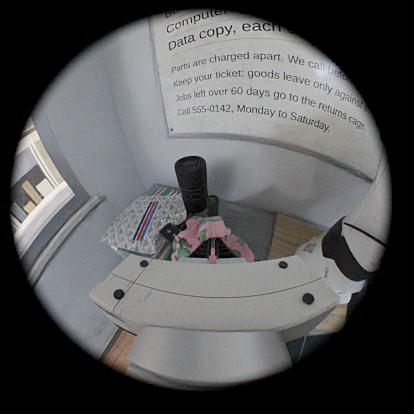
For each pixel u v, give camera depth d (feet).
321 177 0.604
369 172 0.267
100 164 1.087
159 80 0.601
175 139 1.023
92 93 0.594
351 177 0.419
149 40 0.309
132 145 1.343
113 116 0.994
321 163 0.545
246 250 0.737
